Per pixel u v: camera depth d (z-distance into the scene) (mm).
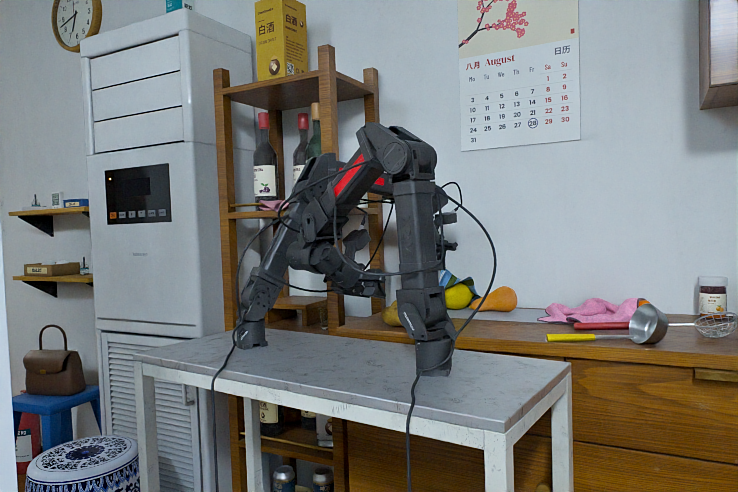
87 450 1591
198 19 1632
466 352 1054
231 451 1630
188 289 1643
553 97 1421
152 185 1690
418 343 909
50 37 2411
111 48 1749
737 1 998
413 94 1612
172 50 1635
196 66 1623
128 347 1791
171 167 1649
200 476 1665
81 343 2426
